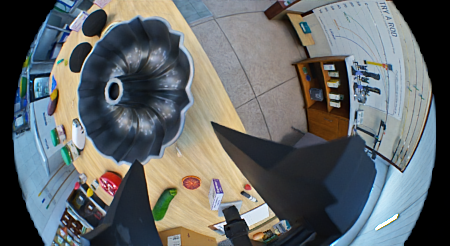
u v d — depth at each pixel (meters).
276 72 1.136
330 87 0.883
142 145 0.198
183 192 0.312
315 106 1.244
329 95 0.908
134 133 0.211
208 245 0.398
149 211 0.056
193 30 0.785
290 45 1.048
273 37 0.973
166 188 0.293
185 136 0.258
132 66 0.164
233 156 0.066
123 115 0.193
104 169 0.215
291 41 1.029
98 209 0.565
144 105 0.191
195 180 0.302
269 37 0.966
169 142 0.154
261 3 0.752
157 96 0.199
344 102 0.920
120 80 0.105
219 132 0.066
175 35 0.109
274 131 1.394
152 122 0.216
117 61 0.140
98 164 0.203
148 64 0.174
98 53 0.077
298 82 1.253
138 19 0.078
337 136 0.961
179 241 0.304
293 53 1.096
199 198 0.336
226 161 0.310
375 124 0.473
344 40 0.423
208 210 0.371
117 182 0.205
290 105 1.333
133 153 0.169
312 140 1.033
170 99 0.212
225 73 1.019
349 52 0.466
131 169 0.060
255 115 1.249
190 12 0.683
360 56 0.343
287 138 1.504
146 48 0.158
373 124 0.510
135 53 0.156
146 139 0.212
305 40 0.828
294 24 0.732
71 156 0.109
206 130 0.266
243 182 0.357
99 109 0.146
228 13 0.773
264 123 1.314
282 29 0.946
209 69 0.222
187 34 0.180
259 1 0.735
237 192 0.369
